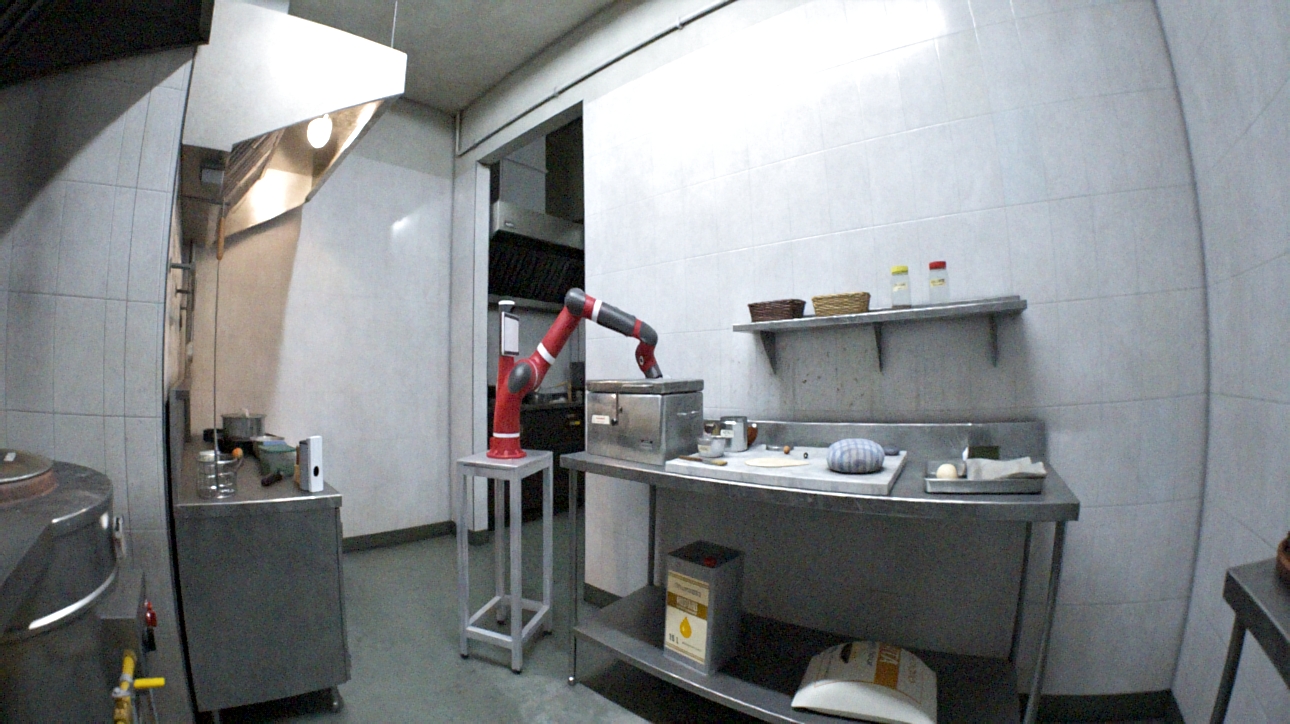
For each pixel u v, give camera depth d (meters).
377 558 3.473
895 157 1.659
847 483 1.209
